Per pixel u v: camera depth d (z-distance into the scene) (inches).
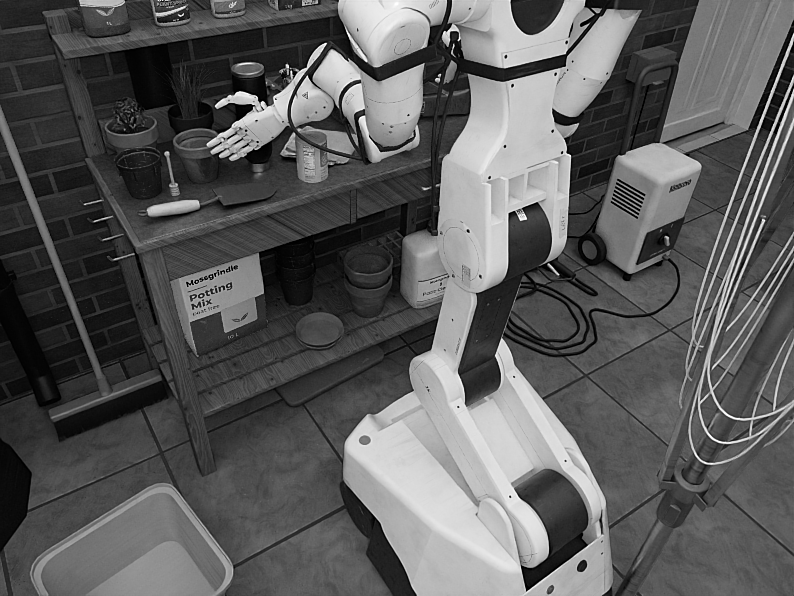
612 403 86.27
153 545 68.30
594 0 42.47
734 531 72.42
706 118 149.61
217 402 71.10
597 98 115.34
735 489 76.62
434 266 80.30
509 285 50.26
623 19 42.79
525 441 59.66
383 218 102.57
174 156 64.86
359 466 60.97
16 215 70.98
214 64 73.72
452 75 63.31
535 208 46.06
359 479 61.92
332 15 65.55
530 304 101.40
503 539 53.62
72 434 78.63
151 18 61.05
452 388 55.64
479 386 57.20
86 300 81.60
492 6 35.41
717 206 125.95
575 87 45.74
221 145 56.58
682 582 67.66
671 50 114.85
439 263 80.43
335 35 80.05
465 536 54.76
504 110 40.00
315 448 79.15
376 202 66.23
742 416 85.34
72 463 76.35
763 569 69.09
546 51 39.25
